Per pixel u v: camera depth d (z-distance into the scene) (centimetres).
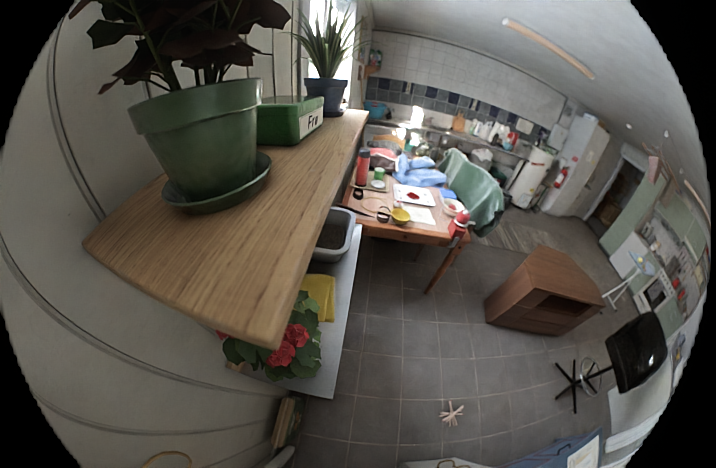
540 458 38.8
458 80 238.3
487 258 198.4
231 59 8.6
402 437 80.4
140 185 16.2
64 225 6.9
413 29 191.7
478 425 80.7
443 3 99.2
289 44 40.4
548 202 293.9
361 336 131.1
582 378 67.7
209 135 10.3
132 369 13.6
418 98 272.0
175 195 14.4
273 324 8.3
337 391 101.5
